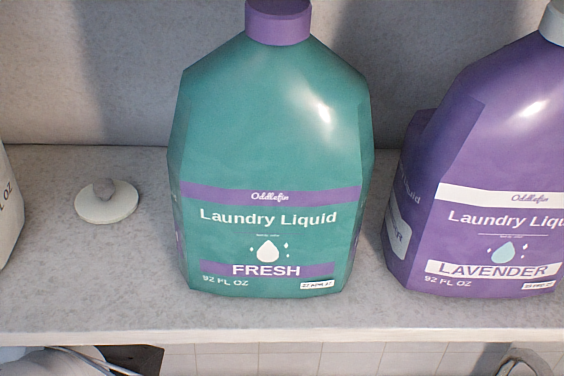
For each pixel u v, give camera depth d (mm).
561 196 435
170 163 433
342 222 453
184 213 447
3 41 578
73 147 665
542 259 487
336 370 1038
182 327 490
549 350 1016
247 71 365
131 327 488
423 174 449
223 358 996
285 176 411
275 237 455
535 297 532
